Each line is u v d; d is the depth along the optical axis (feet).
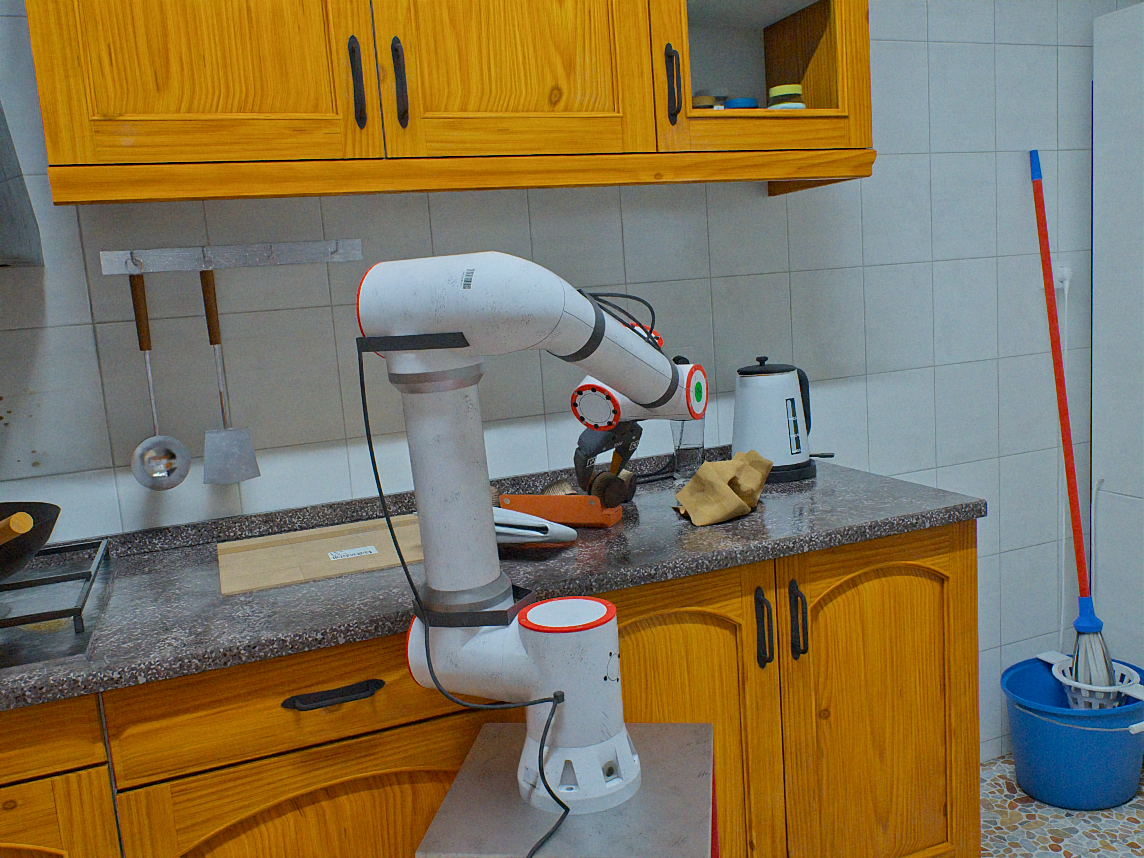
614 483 5.387
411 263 3.561
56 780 3.763
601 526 5.302
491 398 6.232
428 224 5.961
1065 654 8.419
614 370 3.864
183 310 5.497
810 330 7.079
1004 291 7.722
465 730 4.375
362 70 4.670
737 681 4.941
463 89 4.873
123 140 4.322
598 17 5.103
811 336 7.088
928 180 7.328
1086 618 7.642
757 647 4.913
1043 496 8.119
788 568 4.936
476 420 3.679
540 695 3.565
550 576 4.482
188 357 5.534
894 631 5.256
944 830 5.581
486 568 3.752
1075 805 7.353
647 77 5.220
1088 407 8.202
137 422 5.471
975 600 5.432
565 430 6.447
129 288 5.382
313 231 5.713
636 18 5.161
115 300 5.363
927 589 5.310
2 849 3.751
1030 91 7.601
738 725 4.969
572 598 3.835
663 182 5.350
